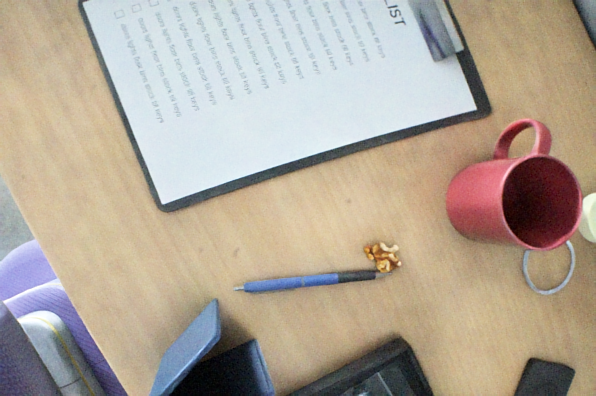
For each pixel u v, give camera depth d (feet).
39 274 3.604
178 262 1.447
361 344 1.538
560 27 1.343
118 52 1.285
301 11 1.289
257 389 1.112
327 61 1.328
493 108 1.398
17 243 4.112
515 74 1.375
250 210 1.428
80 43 1.283
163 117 1.338
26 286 3.617
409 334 1.542
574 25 1.342
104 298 1.456
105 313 1.466
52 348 2.555
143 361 1.506
